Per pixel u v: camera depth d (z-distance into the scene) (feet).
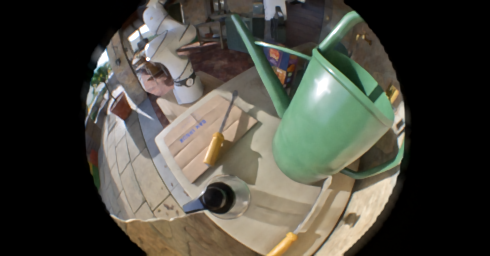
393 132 0.287
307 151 0.429
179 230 0.602
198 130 0.874
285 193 0.620
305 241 0.394
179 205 2.644
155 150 3.656
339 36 0.210
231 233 0.484
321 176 0.484
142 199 2.455
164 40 0.848
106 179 2.296
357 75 0.361
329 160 0.360
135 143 3.803
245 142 0.827
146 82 6.947
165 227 0.479
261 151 0.786
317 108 0.319
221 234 1.062
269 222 0.521
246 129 0.868
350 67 0.370
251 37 0.581
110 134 4.106
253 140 0.834
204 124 0.904
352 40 2.632
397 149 0.192
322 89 0.279
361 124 0.197
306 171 0.505
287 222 0.508
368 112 0.165
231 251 0.722
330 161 0.361
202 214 1.283
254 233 0.482
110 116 5.220
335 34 0.216
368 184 0.407
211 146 0.713
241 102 1.046
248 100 1.058
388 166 0.178
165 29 0.887
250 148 0.801
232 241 0.988
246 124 0.893
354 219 0.301
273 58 1.032
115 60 2.150
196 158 0.748
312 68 0.312
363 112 0.178
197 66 7.080
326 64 0.231
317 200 0.521
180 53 9.750
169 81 6.326
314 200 0.566
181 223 0.733
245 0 4.952
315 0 2.750
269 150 0.788
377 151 0.482
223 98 1.061
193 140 0.826
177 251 0.308
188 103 1.831
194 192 0.631
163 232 0.405
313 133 0.367
